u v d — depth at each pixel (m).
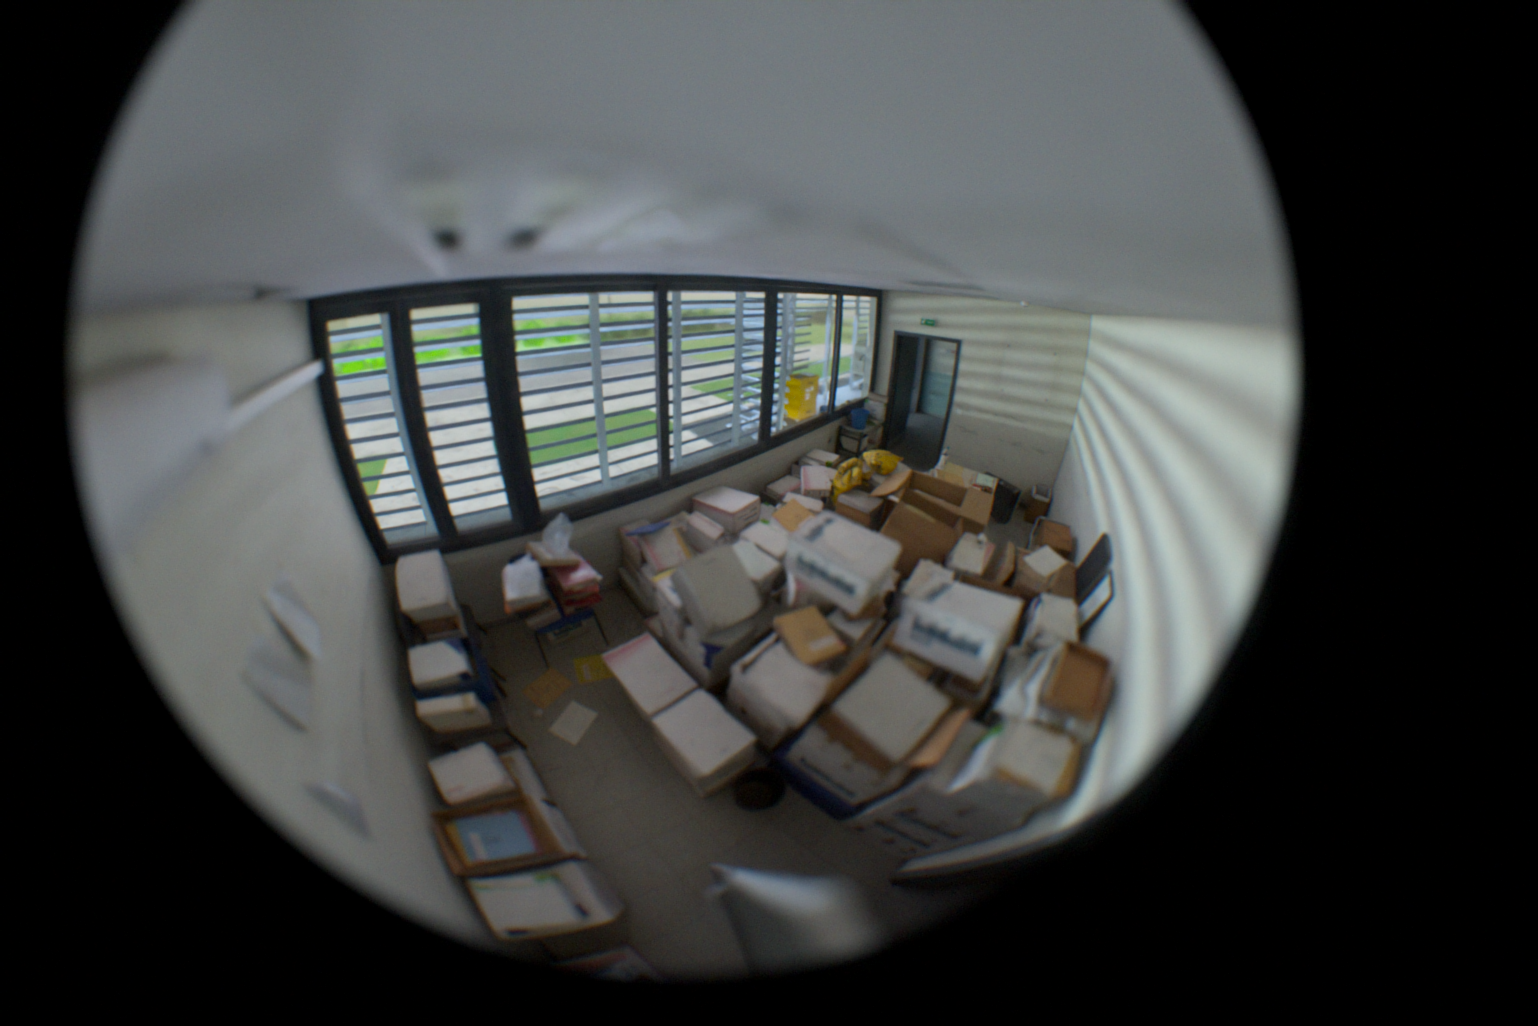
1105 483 1.107
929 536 1.683
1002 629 0.702
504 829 0.384
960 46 0.076
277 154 0.093
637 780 1.026
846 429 4.619
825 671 1.213
